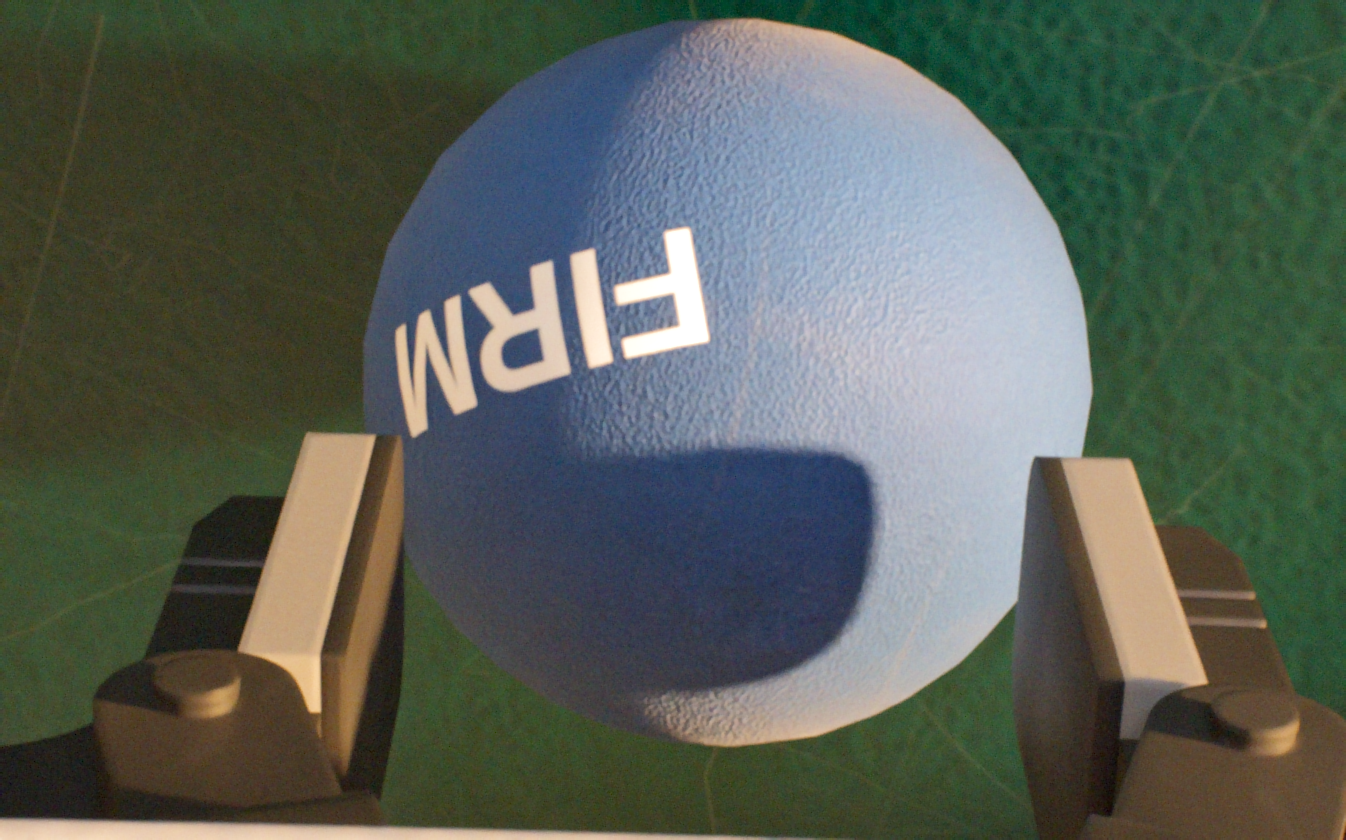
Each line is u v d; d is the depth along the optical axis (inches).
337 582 7.27
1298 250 10.26
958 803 12.09
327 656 6.91
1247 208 10.23
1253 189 10.19
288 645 6.95
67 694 13.38
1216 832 6.22
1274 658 7.39
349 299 11.67
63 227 11.94
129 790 6.24
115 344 12.18
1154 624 7.19
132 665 6.76
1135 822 6.25
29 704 13.49
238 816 5.79
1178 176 10.24
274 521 7.94
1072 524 7.71
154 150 11.58
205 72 11.30
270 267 11.71
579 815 12.79
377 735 7.80
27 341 12.33
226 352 12.02
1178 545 7.98
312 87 11.18
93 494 12.67
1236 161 10.15
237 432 12.23
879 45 10.33
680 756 12.42
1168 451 10.86
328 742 7.01
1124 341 10.66
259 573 7.65
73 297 12.12
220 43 11.21
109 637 13.10
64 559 12.93
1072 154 10.32
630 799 12.64
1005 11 10.11
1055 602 7.69
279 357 11.94
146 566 12.80
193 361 12.10
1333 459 10.68
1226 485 10.87
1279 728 6.53
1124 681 6.92
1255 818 6.28
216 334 11.98
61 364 12.34
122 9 11.27
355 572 7.32
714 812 12.53
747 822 12.50
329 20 11.00
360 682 7.29
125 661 13.15
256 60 11.20
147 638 13.03
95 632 13.11
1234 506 10.91
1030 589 8.20
